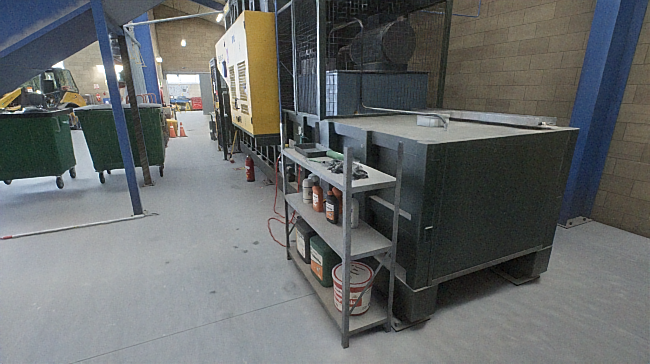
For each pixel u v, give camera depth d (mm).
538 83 4155
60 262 2977
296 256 2814
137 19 9337
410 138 1853
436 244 1909
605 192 3632
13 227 3747
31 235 3536
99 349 1977
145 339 2052
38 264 2947
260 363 1865
